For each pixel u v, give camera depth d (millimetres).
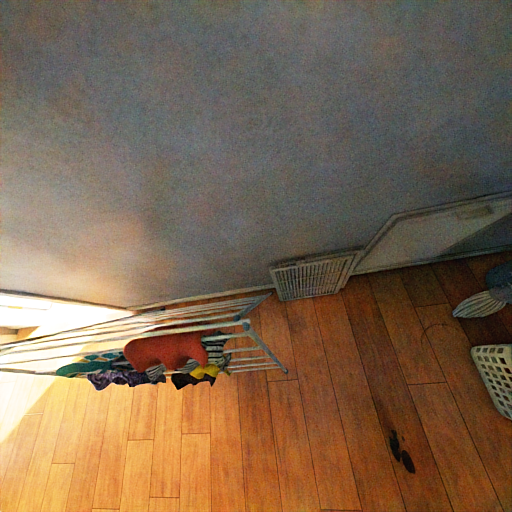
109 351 515
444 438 916
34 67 228
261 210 535
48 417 1382
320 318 1230
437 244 898
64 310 1712
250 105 291
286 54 242
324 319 1223
